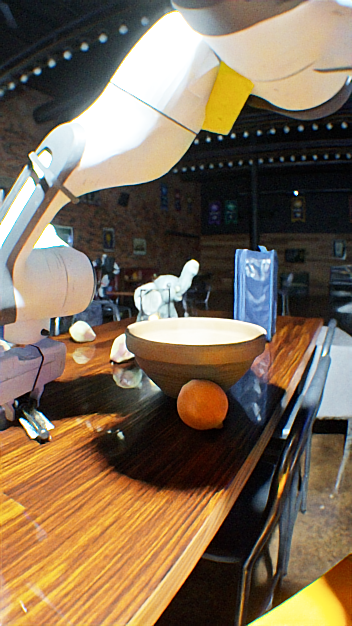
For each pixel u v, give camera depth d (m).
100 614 0.202
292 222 13.425
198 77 0.266
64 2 3.688
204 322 0.812
